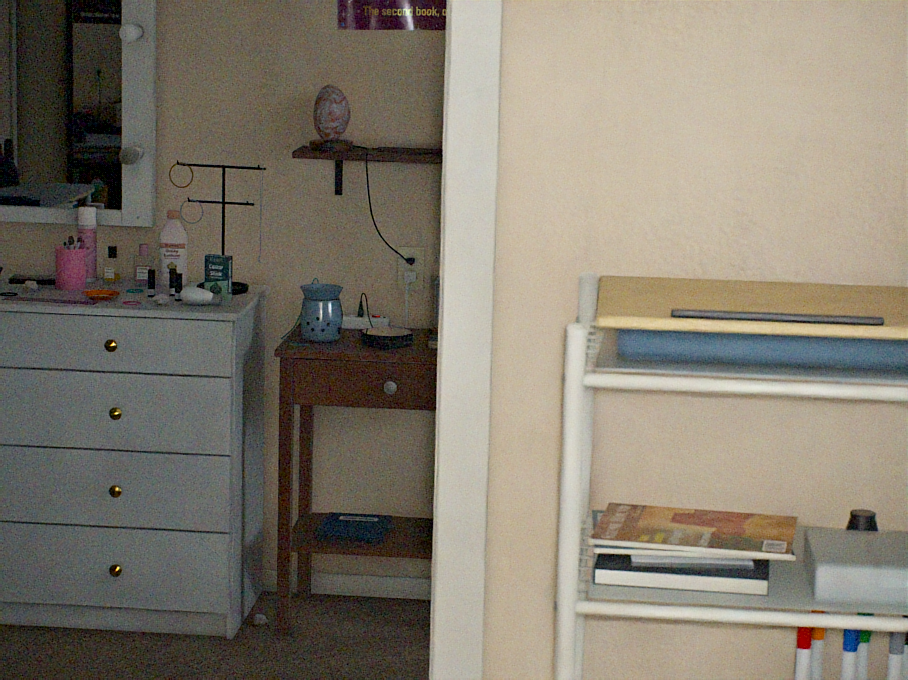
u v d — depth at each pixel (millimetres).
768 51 2426
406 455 6112
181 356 5642
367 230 6009
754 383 2084
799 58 2424
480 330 2500
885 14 2407
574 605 2146
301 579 6142
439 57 5906
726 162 2452
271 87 5964
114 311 5631
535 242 2488
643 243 2477
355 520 5992
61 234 6092
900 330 2098
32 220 6041
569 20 2441
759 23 2422
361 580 6176
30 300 5702
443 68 5910
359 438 6116
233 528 5731
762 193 2454
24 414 5709
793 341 2129
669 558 2221
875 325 2107
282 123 5978
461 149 2465
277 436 6137
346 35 5919
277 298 6067
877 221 2448
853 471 2501
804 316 2108
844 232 2454
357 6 5902
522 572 2559
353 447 6122
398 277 6018
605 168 2466
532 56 2451
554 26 2443
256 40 5945
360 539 5846
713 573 2195
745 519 2338
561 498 2125
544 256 2490
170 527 5727
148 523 5730
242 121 5988
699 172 2457
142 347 5647
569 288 2494
